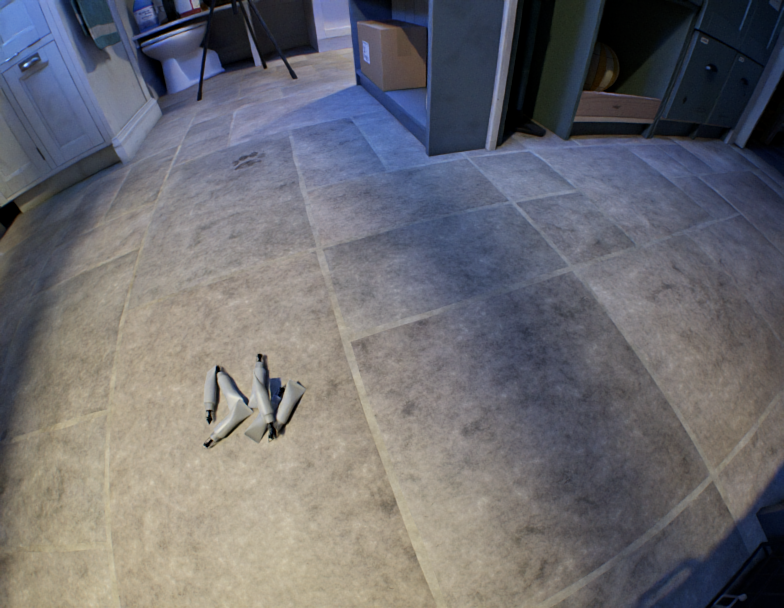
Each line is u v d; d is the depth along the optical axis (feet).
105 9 2.181
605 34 3.026
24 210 2.963
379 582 0.983
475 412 1.381
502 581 0.964
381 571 1.008
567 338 1.585
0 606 0.573
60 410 1.328
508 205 2.244
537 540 1.047
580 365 1.491
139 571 0.913
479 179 2.450
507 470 1.225
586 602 0.871
